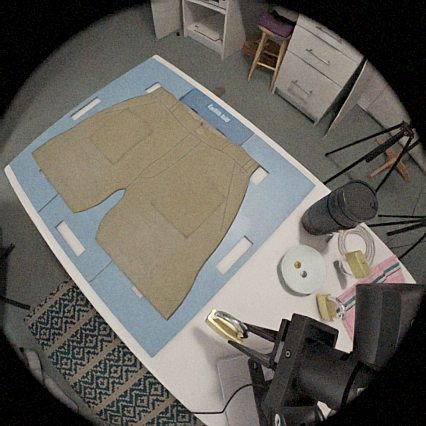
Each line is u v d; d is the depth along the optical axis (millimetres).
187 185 472
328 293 440
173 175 480
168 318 412
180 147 507
